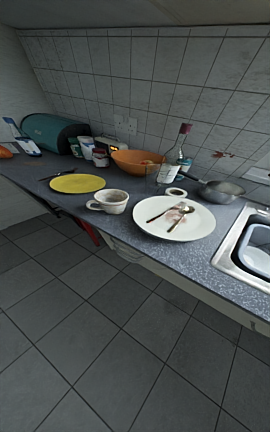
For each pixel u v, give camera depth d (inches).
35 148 24.17
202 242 14.41
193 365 27.36
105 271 39.59
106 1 10.99
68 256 41.68
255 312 9.87
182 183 24.79
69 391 23.19
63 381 23.90
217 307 27.01
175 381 25.49
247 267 13.93
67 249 43.44
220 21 11.15
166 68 15.44
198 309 35.11
